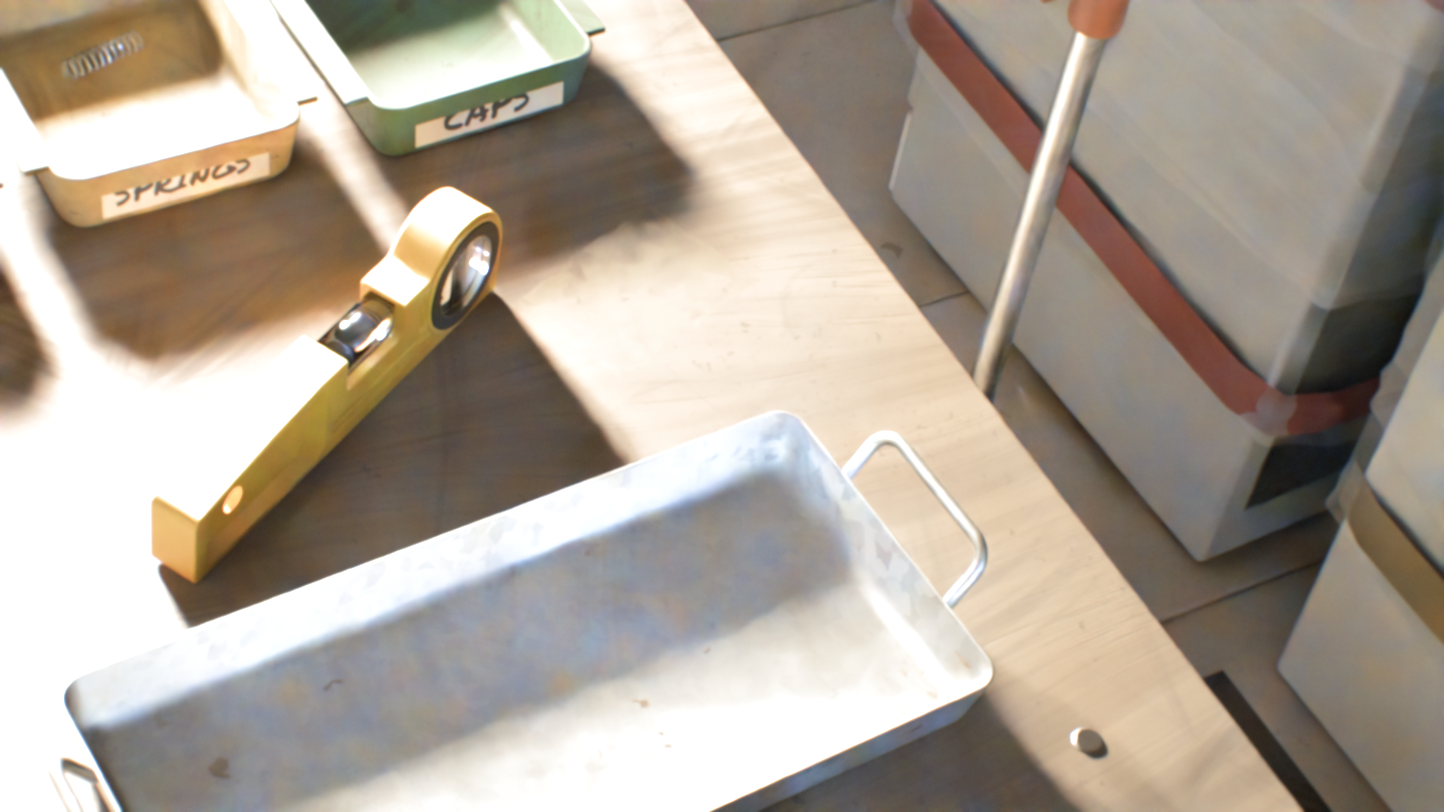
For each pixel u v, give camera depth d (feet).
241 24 4.510
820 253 4.522
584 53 4.583
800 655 3.938
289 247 4.358
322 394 3.965
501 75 4.687
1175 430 7.837
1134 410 7.982
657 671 3.882
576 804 3.712
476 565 3.934
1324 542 8.160
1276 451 7.680
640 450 4.173
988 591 4.083
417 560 3.861
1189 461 7.822
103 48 4.540
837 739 3.847
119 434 4.049
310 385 3.940
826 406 4.290
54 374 4.109
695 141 4.664
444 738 3.754
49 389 4.088
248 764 3.681
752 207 4.574
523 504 4.068
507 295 4.355
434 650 3.852
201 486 3.823
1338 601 7.378
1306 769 7.579
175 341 4.188
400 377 4.181
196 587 3.880
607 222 4.500
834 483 4.075
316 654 3.818
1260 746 7.593
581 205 4.518
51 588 3.844
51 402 4.072
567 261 4.426
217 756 3.683
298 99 4.409
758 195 4.596
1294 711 7.711
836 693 3.901
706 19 9.392
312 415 3.986
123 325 4.195
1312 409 7.461
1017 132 8.027
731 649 3.928
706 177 4.607
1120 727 3.946
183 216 4.370
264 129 4.499
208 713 3.727
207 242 4.339
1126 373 7.964
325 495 4.026
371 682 3.800
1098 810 3.842
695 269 4.455
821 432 4.252
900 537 4.129
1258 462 7.683
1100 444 8.181
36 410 4.057
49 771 3.433
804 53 9.346
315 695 3.772
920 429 4.286
